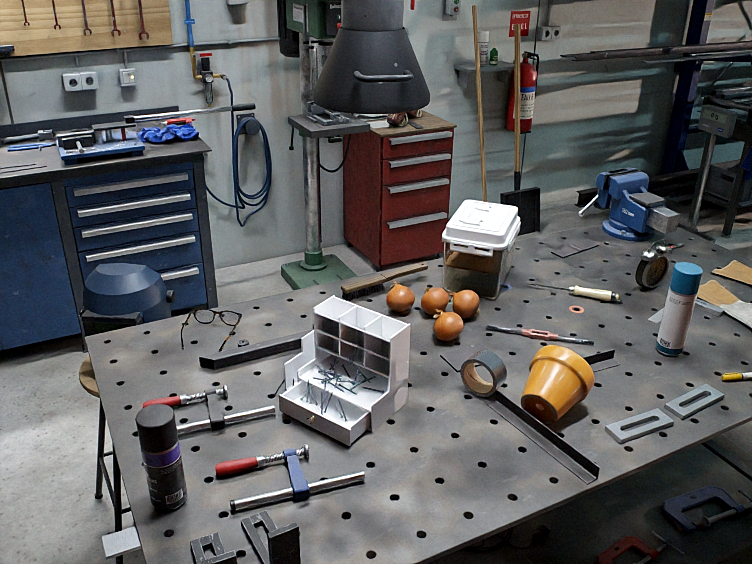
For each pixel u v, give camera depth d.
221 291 3.791
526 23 4.299
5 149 3.054
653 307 1.967
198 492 1.311
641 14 4.698
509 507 1.288
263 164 3.890
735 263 2.202
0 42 3.017
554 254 2.269
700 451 2.384
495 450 1.428
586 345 1.787
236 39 3.533
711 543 2.023
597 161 5.086
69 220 2.963
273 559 1.102
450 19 4.043
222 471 1.336
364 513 1.272
